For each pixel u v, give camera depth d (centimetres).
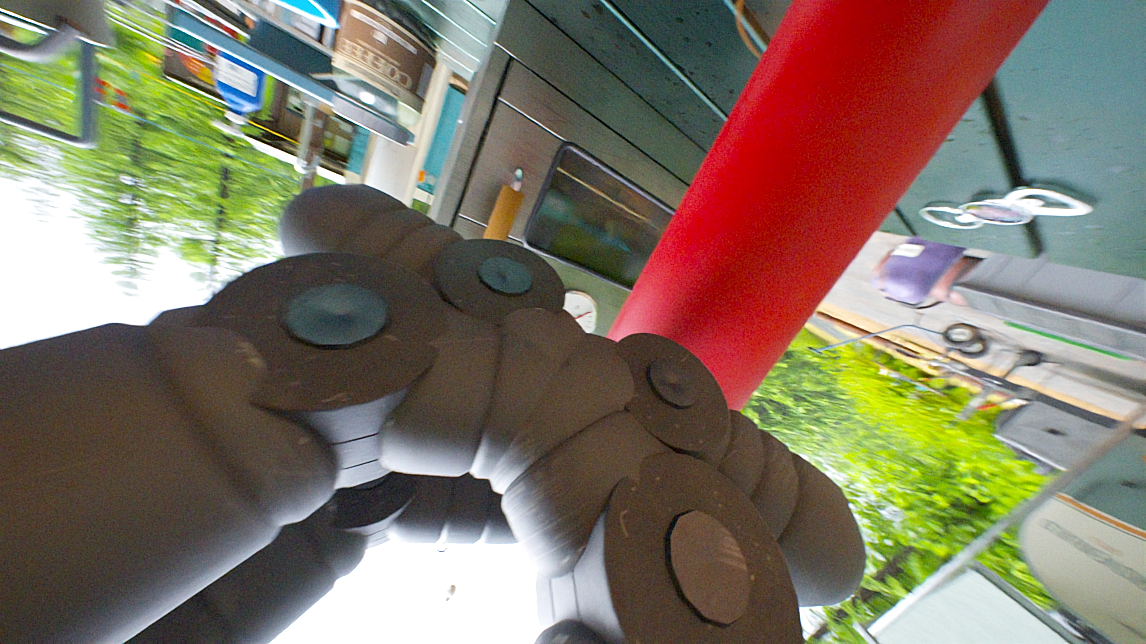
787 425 2893.3
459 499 5.5
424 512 5.3
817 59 7.8
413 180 320.1
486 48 31.8
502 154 24.8
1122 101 10.7
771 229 8.4
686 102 24.2
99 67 1135.9
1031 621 209.8
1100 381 286.2
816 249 8.4
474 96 25.7
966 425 692.5
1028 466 608.0
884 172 7.8
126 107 260.7
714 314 9.1
